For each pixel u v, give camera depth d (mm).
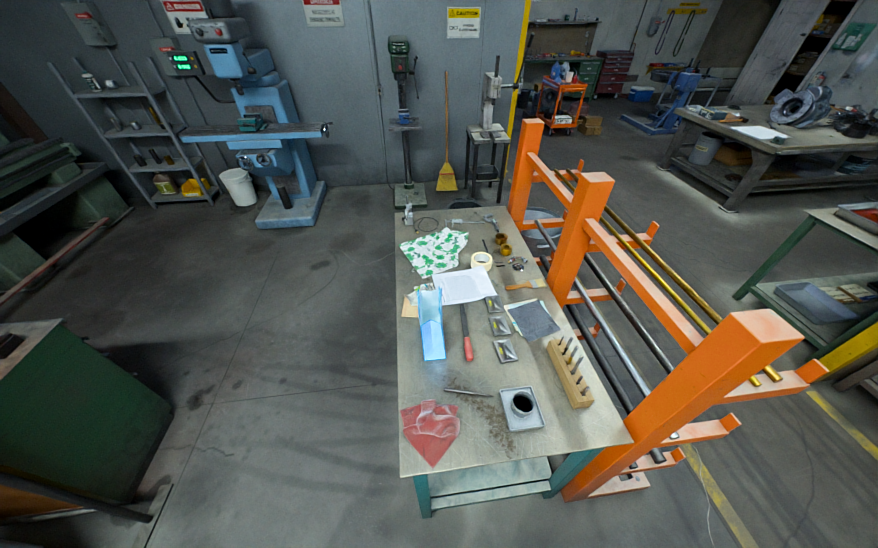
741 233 3395
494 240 1773
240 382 2068
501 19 3193
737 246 3217
